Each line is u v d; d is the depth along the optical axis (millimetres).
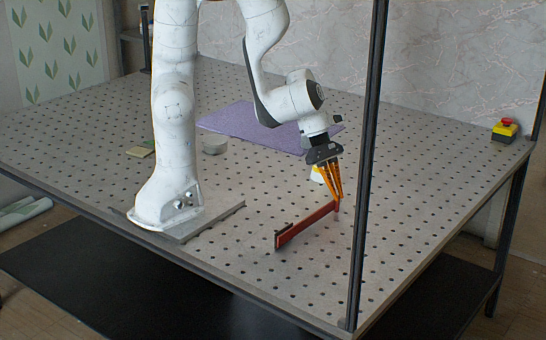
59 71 3299
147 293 2362
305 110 1637
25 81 3150
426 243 1666
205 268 1582
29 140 2209
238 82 2791
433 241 1668
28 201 3301
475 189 1930
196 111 2475
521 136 2297
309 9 2662
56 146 2168
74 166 2043
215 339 2145
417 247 1642
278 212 1791
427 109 2491
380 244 1652
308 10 2667
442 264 2553
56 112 2446
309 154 1736
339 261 1581
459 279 2465
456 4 2269
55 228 2757
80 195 1864
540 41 2137
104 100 2576
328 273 1535
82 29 3343
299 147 2177
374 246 1648
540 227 3252
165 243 1649
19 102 3156
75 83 3405
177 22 1507
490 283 2444
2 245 3040
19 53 3079
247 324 2215
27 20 3064
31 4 3057
